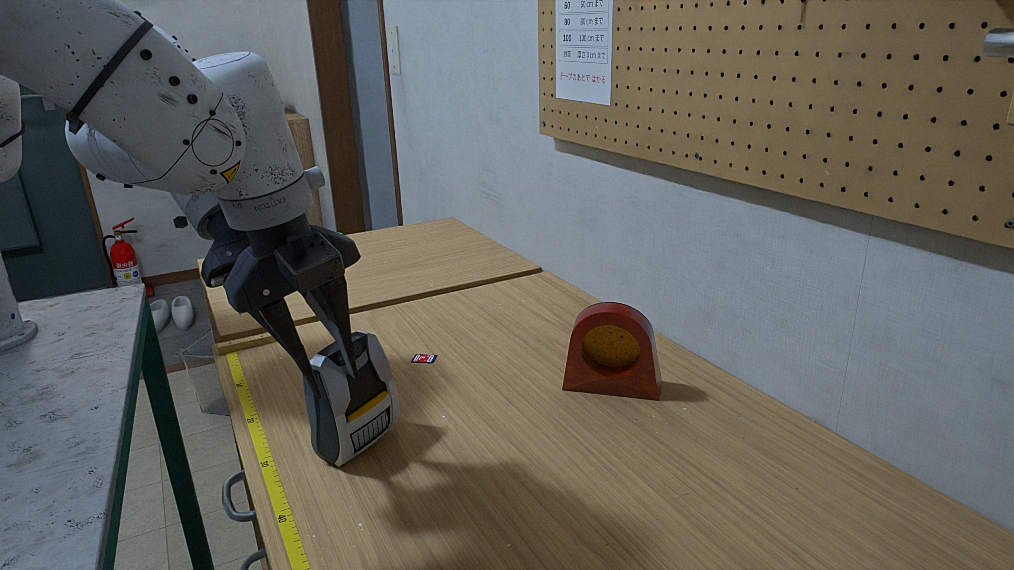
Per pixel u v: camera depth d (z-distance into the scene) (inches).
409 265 52.32
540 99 44.68
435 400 33.44
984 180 21.61
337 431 27.40
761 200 31.20
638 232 39.89
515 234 54.20
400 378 35.63
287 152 21.96
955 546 23.35
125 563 67.95
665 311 39.10
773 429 30.24
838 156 26.05
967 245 23.49
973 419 24.51
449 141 62.42
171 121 16.71
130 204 135.39
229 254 29.70
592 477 27.45
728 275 34.03
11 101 37.61
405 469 28.32
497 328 41.08
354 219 111.05
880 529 24.22
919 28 22.46
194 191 18.11
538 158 48.56
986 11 20.62
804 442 29.26
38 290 136.44
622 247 41.61
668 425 30.78
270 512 26.05
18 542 23.86
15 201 127.29
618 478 27.35
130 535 71.72
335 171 107.15
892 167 24.23
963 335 24.23
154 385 49.54
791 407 32.06
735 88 29.89
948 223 22.87
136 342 39.75
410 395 33.96
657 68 34.09
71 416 31.65
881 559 22.90
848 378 28.91
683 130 33.32
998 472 24.09
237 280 23.23
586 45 38.97
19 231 129.05
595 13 37.64
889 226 25.90
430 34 61.42
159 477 80.93
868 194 26.41
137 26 16.01
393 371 36.37
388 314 43.57
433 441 30.16
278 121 21.51
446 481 27.49
